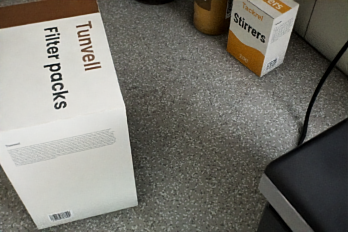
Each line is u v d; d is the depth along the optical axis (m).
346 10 0.705
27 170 0.477
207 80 0.761
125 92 0.743
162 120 0.706
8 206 0.611
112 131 0.463
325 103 0.729
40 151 0.457
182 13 0.874
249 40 0.736
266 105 0.726
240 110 0.719
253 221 0.598
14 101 0.442
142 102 0.729
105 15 0.869
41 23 0.516
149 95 0.739
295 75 0.768
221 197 0.620
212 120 0.706
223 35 0.833
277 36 0.705
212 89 0.748
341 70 0.778
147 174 0.644
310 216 0.255
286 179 0.268
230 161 0.658
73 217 0.588
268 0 0.691
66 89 0.452
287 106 0.725
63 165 0.487
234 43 0.775
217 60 0.791
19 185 0.495
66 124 0.435
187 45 0.816
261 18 0.684
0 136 0.423
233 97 0.737
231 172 0.646
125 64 0.785
